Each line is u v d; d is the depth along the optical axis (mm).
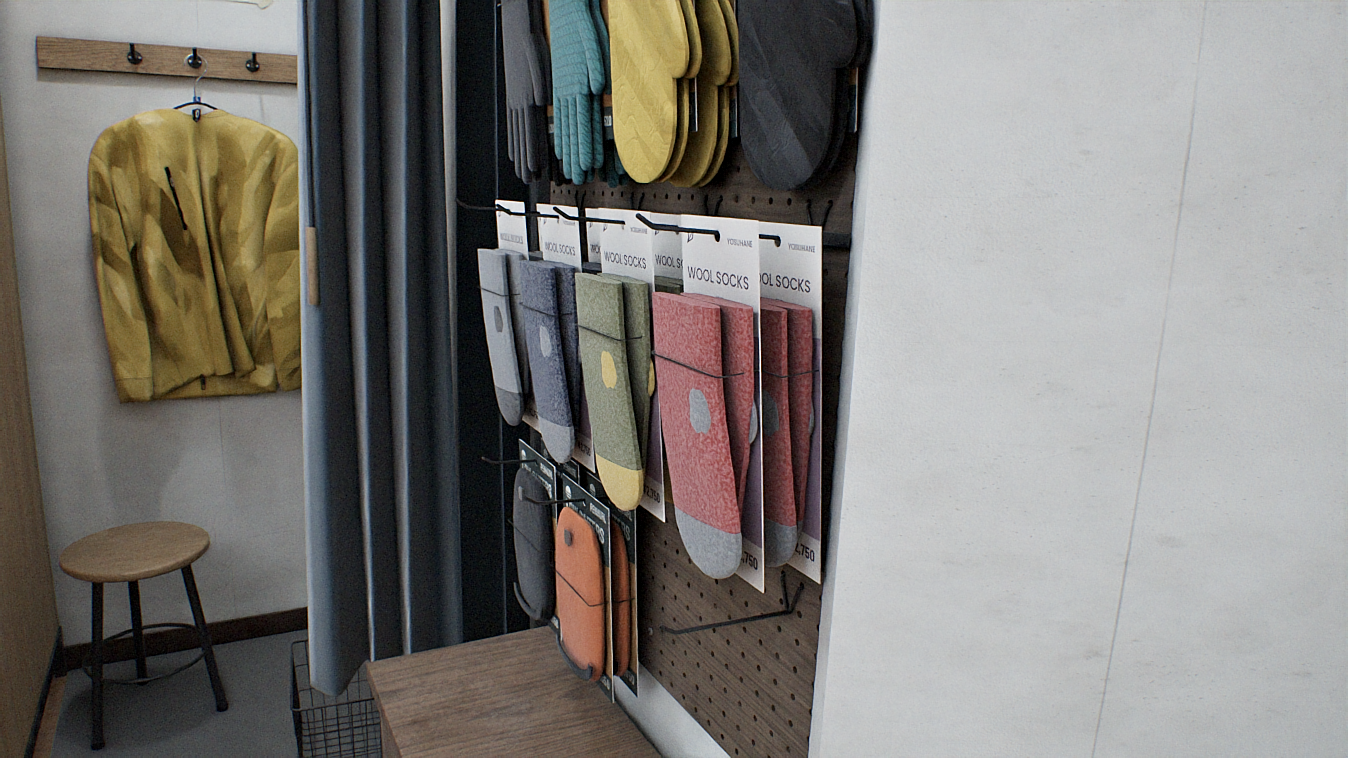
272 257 2132
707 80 697
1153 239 545
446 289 1613
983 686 614
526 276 880
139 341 2026
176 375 2119
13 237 1943
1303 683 598
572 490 968
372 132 1508
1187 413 565
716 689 822
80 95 1952
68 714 1978
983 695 616
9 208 1910
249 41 2099
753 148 652
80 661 2175
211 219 2065
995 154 542
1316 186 531
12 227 1938
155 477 2189
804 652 694
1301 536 577
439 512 1737
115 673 2161
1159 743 614
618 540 917
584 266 891
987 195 547
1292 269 542
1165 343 557
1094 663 605
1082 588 595
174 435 2193
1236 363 557
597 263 912
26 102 1904
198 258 2074
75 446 2087
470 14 1368
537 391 902
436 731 989
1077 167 539
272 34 2121
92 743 1857
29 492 1924
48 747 1864
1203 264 546
